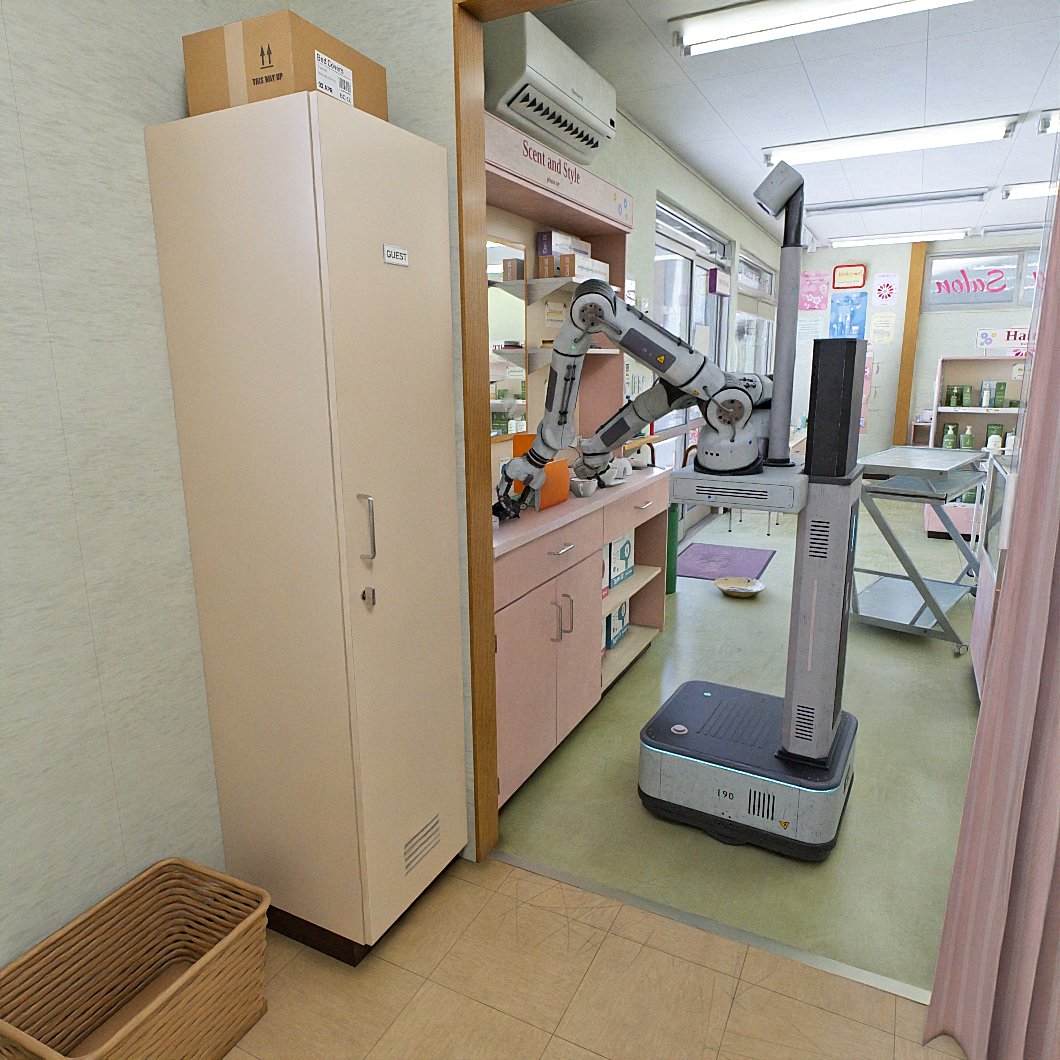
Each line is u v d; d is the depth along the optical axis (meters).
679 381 1.741
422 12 1.574
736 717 2.219
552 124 2.630
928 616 3.589
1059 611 1.150
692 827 2.121
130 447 1.471
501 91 2.345
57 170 1.301
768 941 1.699
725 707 2.281
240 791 1.701
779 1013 1.515
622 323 1.673
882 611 3.666
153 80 1.444
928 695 2.938
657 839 2.069
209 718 1.701
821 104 3.532
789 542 5.416
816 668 1.903
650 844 2.048
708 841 2.059
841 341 1.741
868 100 3.484
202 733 1.691
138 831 1.566
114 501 1.451
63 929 1.398
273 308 1.371
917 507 6.646
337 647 1.468
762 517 6.284
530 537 2.059
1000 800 1.274
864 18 2.493
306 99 1.248
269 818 1.673
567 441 1.910
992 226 6.799
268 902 1.466
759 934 1.724
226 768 1.708
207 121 1.355
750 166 4.652
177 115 1.496
